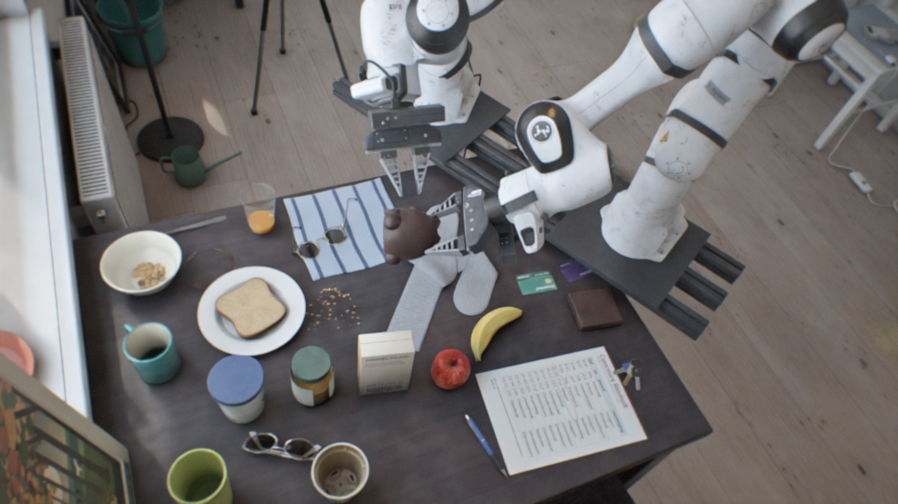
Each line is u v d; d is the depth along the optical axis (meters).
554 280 1.475
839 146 3.112
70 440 0.924
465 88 1.645
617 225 1.464
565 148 0.980
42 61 1.526
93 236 1.382
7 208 1.274
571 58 3.244
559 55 3.245
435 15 0.976
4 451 0.742
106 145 1.585
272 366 1.262
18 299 1.164
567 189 1.000
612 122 2.995
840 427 2.209
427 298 1.397
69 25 1.781
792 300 2.511
